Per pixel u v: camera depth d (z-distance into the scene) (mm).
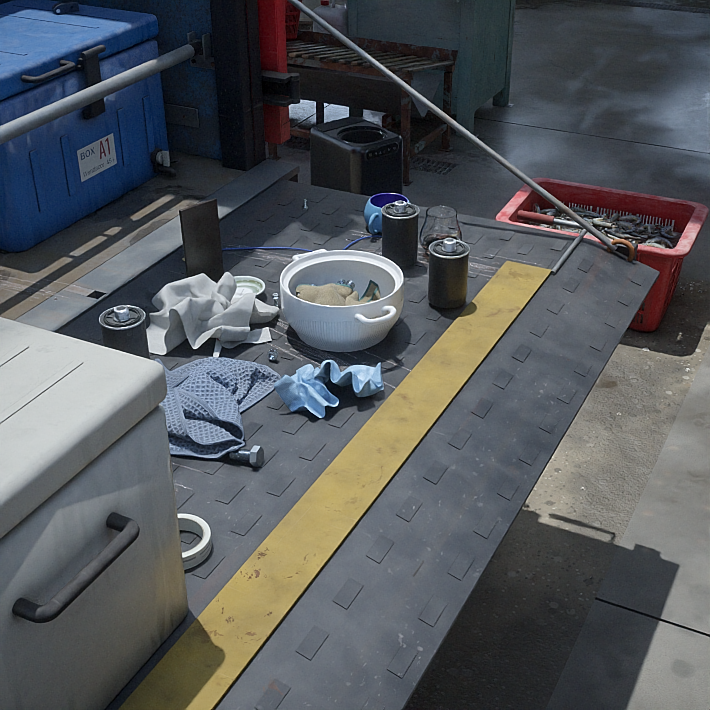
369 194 4233
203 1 2630
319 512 1602
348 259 2115
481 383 1909
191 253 2183
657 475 2877
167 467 1300
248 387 1886
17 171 2296
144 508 1274
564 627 2414
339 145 4181
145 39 2580
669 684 2274
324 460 1722
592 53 6216
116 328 1841
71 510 1146
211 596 1465
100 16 2573
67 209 2466
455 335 2040
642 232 3624
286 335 2058
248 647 1377
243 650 1373
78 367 1235
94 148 2500
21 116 2269
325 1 5237
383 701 1359
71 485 1148
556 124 5209
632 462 2926
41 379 1214
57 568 1148
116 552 1165
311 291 2036
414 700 2243
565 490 2826
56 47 2356
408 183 4592
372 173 4199
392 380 1920
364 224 2485
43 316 2129
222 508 1623
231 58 2627
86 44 2401
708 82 5736
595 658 2336
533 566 2582
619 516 2736
